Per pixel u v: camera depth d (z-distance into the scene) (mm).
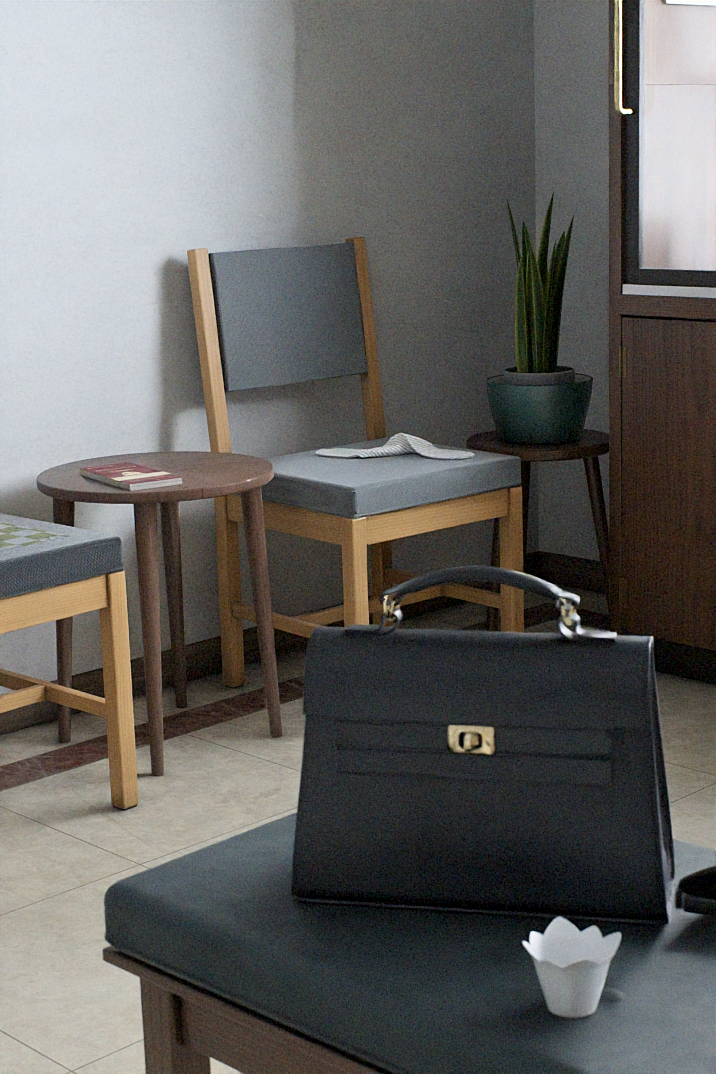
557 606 1394
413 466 3431
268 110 3654
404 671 1405
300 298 3644
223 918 1432
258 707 3505
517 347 3764
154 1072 1532
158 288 3519
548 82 4173
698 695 3492
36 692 3064
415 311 4026
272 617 3496
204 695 3593
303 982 1345
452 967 1334
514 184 4200
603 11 4030
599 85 4072
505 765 1388
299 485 3349
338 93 3780
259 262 3578
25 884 2686
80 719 3465
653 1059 1191
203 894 1479
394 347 3995
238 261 3546
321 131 3761
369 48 3825
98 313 3428
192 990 1450
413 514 3353
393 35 3869
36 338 3338
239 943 1398
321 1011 1334
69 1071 2133
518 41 4146
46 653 3446
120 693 2932
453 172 4053
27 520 3036
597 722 1369
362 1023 1304
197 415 3629
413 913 1430
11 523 3015
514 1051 1214
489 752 1385
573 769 1376
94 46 3343
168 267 3529
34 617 2797
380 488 3283
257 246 3681
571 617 1393
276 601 3846
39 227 3311
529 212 4250
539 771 1382
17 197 3270
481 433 3910
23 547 2826
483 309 4182
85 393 3431
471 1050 1233
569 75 4127
